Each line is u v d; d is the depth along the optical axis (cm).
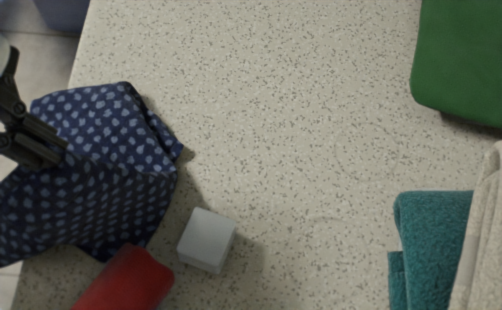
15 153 52.2
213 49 75.8
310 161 69.7
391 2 79.8
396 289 54.6
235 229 64.1
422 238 53.5
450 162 70.2
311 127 71.6
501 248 46.5
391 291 54.9
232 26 77.4
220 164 69.2
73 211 56.5
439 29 73.6
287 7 79.0
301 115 72.2
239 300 62.7
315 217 66.8
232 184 68.2
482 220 50.4
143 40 76.1
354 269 64.5
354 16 78.7
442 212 55.3
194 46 75.9
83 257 64.2
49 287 62.7
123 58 74.9
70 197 55.2
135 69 74.2
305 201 67.6
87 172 55.2
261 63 75.2
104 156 67.2
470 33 74.1
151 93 72.9
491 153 54.0
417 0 80.1
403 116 72.6
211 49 75.8
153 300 58.1
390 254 57.6
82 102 69.6
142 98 72.5
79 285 62.9
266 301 62.8
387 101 73.4
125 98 69.1
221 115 71.9
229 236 62.6
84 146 67.7
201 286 63.2
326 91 73.7
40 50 182.1
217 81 73.9
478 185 53.4
